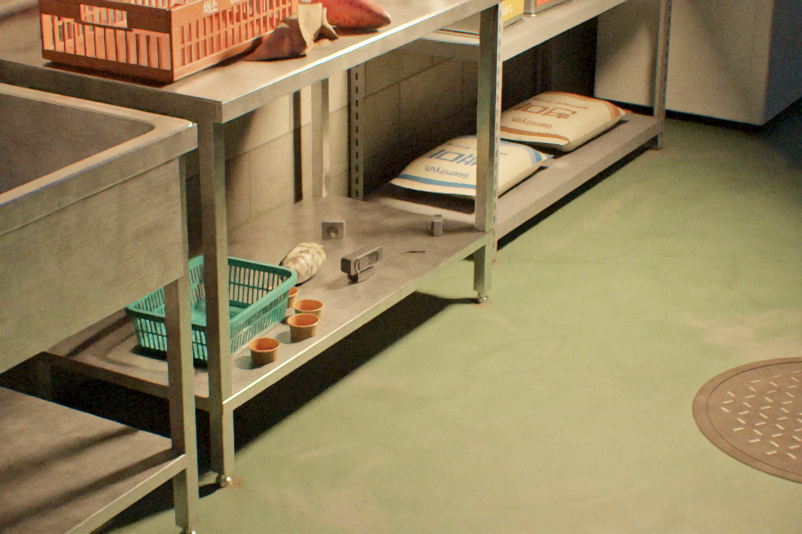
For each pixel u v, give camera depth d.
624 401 4.303
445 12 4.253
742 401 4.299
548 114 5.762
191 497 3.653
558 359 4.524
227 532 3.727
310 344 4.099
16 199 2.970
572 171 5.560
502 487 3.908
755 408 4.265
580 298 4.891
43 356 4.069
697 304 4.854
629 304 4.853
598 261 5.144
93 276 3.199
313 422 4.195
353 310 4.282
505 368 4.473
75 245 3.137
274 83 3.680
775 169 5.908
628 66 6.379
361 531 3.732
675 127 6.331
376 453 4.053
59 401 4.294
